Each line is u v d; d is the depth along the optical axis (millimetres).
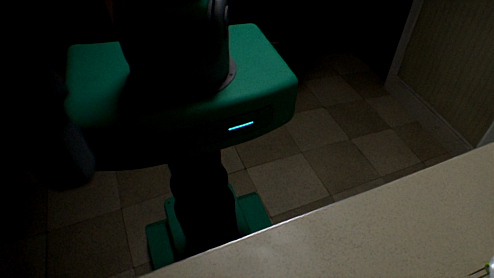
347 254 300
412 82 2001
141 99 402
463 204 378
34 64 76
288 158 1590
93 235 1074
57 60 1012
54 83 81
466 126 1760
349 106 1988
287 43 2373
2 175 1139
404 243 323
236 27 598
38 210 1077
